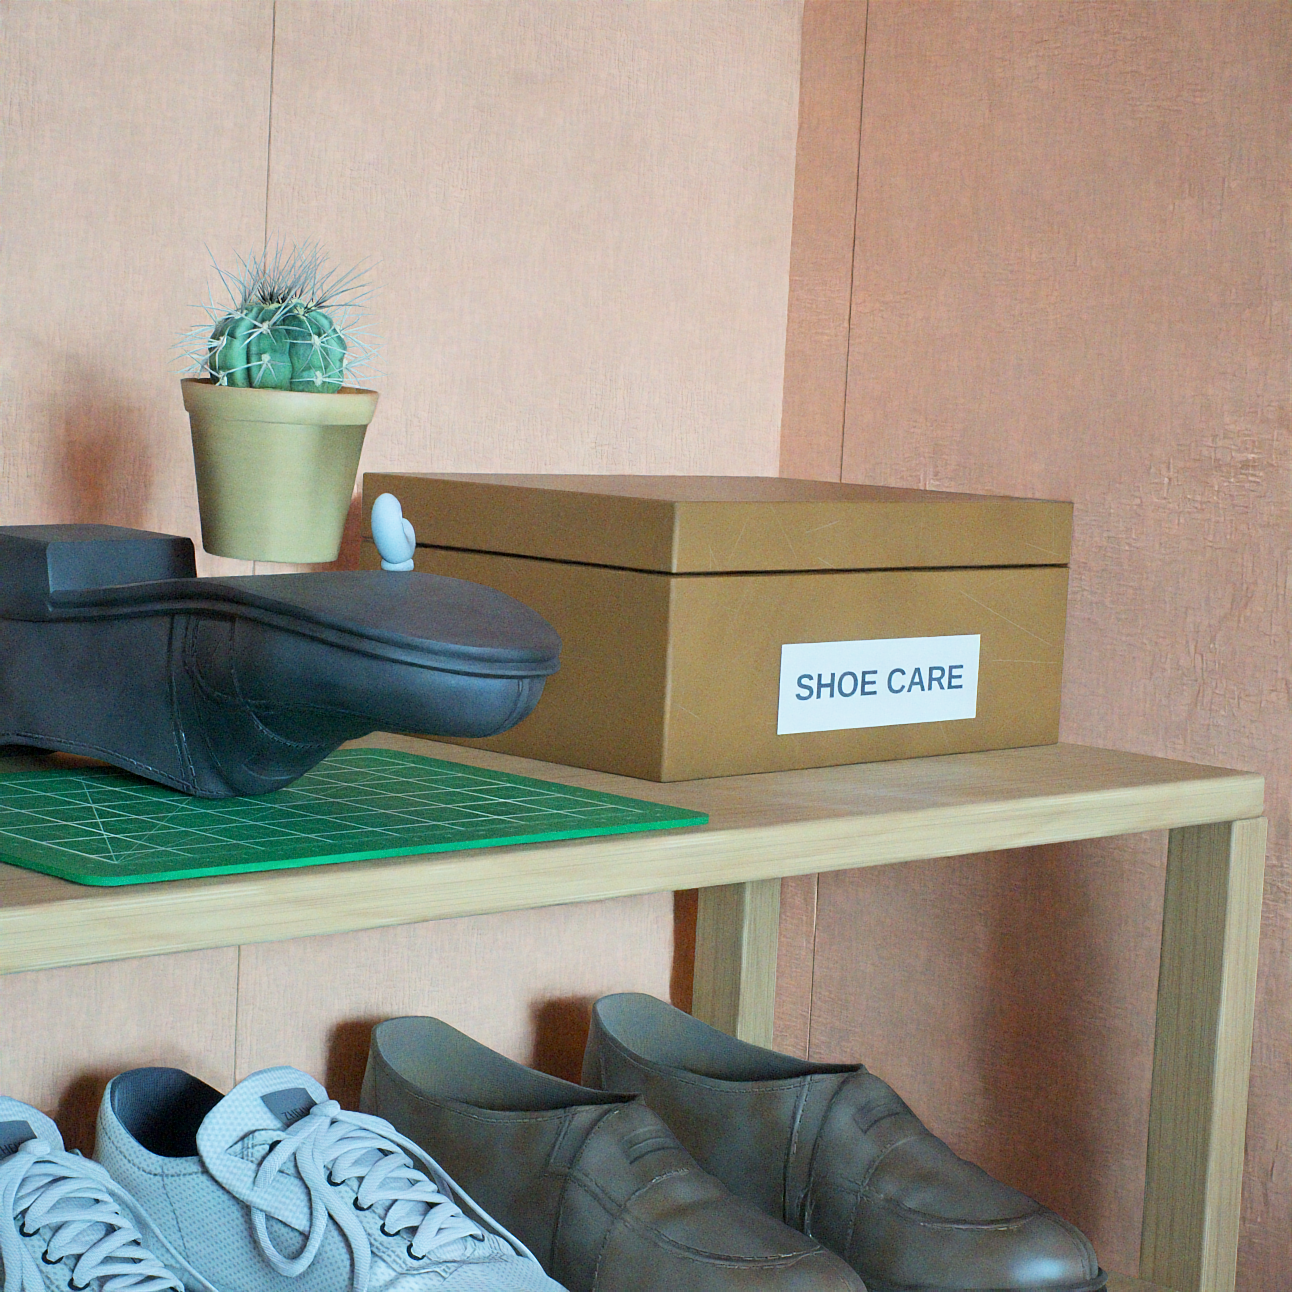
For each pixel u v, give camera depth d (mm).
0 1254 941
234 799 937
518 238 1278
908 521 1127
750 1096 1196
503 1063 1211
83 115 1118
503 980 1318
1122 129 1259
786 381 1403
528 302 1286
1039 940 1305
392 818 915
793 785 1055
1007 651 1182
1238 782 1143
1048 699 1206
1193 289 1235
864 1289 1067
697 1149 1215
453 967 1296
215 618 899
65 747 957
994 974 1324
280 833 876
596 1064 1252
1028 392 1299
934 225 1335
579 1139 1112
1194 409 1237
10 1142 980
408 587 911
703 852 935
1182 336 1240
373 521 937
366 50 1209
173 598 917
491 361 1274
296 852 845
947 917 1343
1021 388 1302
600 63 1301
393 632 847
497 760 1081
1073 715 1287
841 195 1374
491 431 1279
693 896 1399
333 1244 995
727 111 1359
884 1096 1191
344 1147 1018
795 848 966
